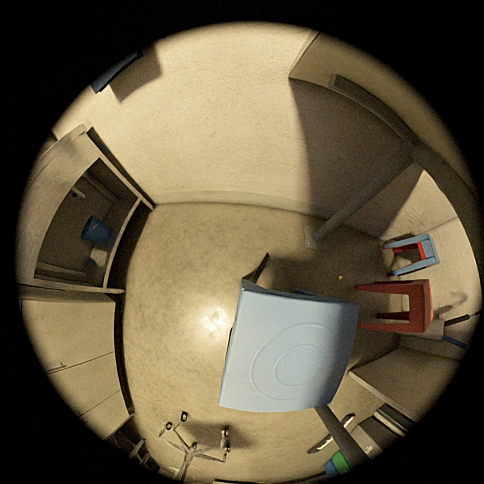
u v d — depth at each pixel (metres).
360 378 0.281
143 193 0.621
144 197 0.670
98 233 0.357
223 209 0.746
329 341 0.135
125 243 0.656
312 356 0.128
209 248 0.655
